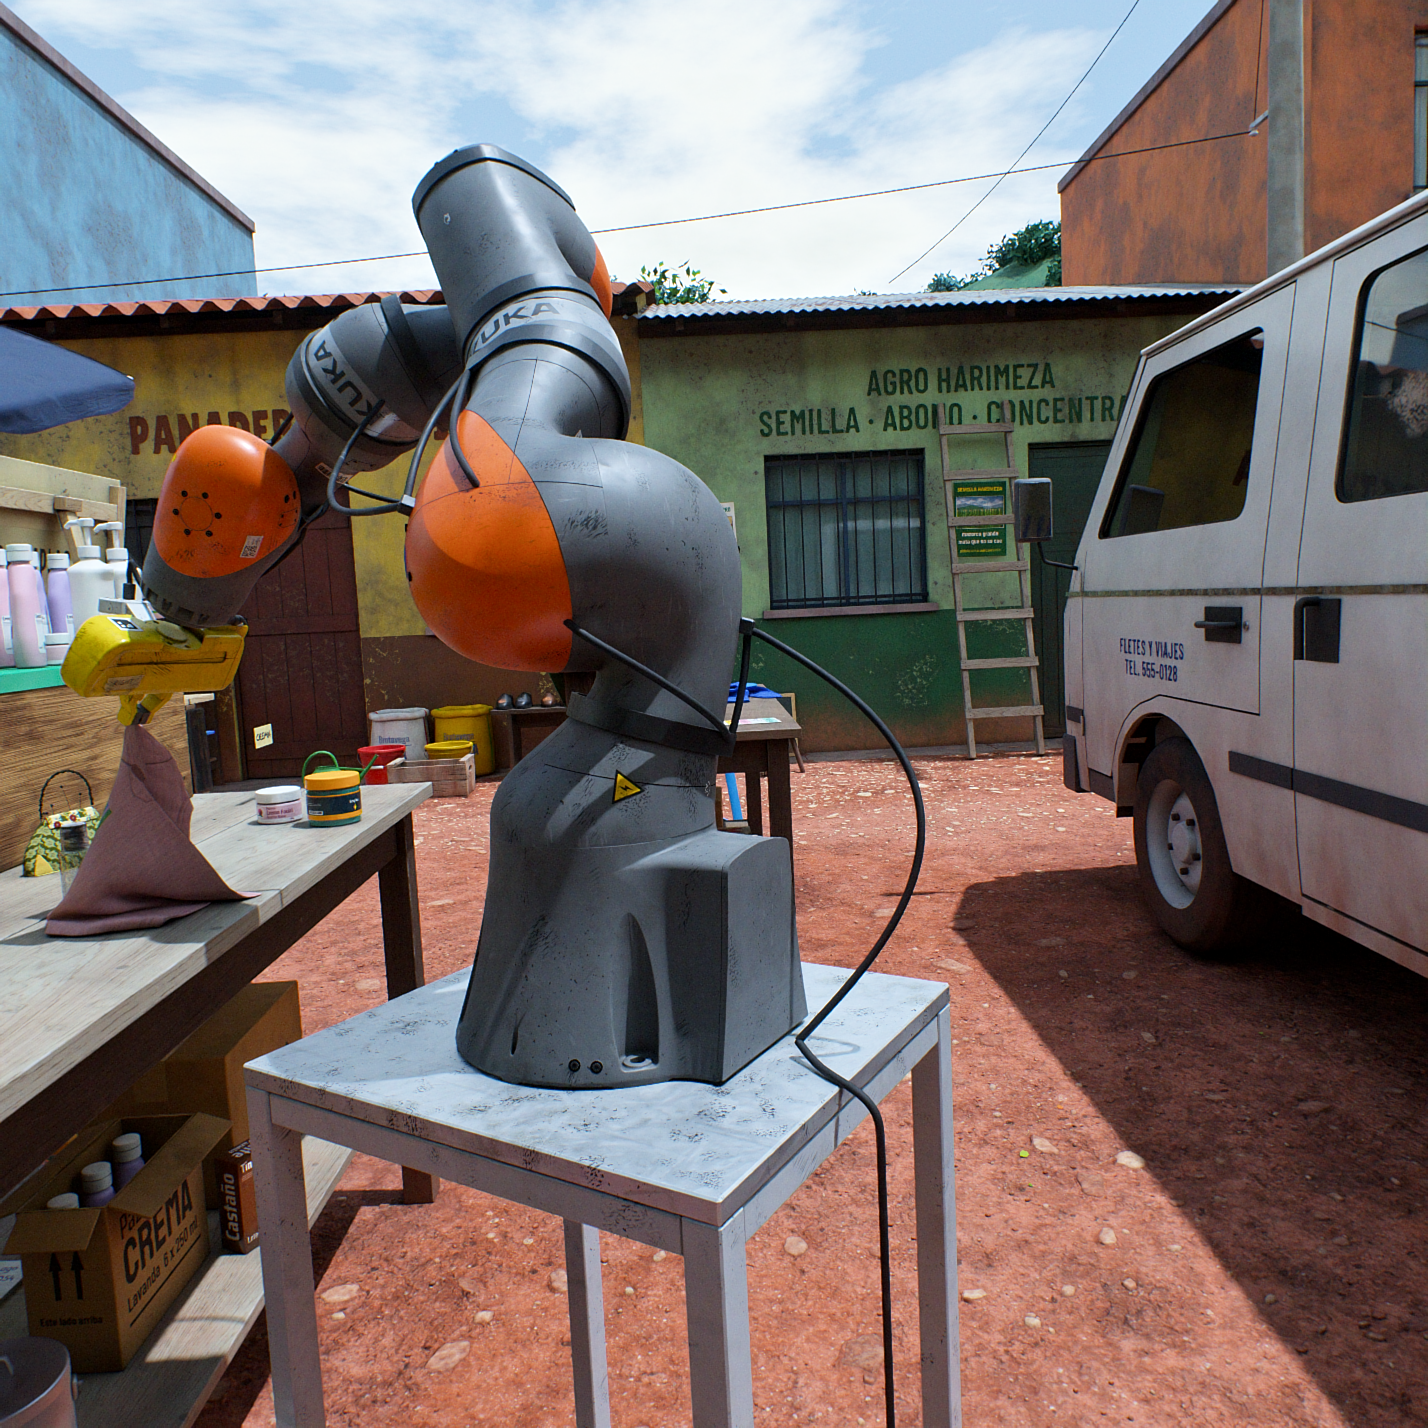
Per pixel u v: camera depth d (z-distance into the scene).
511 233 0.939
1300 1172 2.020
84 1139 1.437
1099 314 7.387
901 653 7.604
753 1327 1.662
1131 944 3.326
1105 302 7.165
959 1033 2.720
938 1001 0.883
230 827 1.721
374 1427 1.495
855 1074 0.747
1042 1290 1.722
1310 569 2.407
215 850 1.544
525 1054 0.752
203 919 1.187
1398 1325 1.601
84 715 1.681
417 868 4.771
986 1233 1.875
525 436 0.780
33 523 2.866
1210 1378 1.513
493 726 7.582
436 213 0.965
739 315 10.005
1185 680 3.026
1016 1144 2.173
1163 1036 2.650
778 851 0.797
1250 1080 2.396
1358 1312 1.634
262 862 1.453
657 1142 0.663
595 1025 0.745
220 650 1.230
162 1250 1.376
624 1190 0.630
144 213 9.555
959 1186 2.027
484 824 5.664
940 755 7.259
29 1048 0.843
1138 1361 1.552
